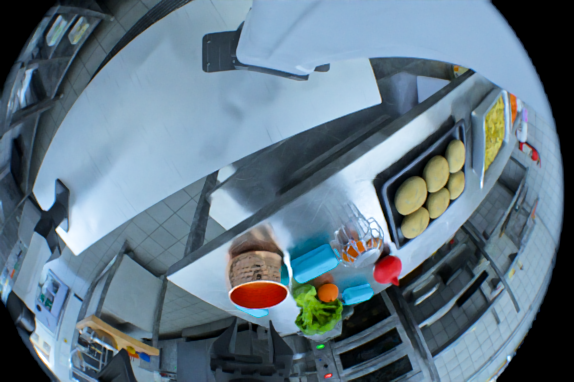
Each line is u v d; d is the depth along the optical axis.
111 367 0.113
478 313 0.837
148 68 0.233
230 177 0.725
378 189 0.369
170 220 1.382
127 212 0.364
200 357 1.828
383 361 0.995
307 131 0.658
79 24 0.325
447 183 0.378
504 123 0.264
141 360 2.283
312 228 0.395
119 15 0.529
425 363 0.933
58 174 0.274
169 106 0.277
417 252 0.538
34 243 0.164
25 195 0.727
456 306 1.159
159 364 2.048
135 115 0.270
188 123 0.298
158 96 0.264
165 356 2.190
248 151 0.339
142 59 0.221
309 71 0.131
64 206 0.311
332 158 0.681
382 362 0.973
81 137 0.256
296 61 0.092
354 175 0.345
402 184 0.356
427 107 0.292
